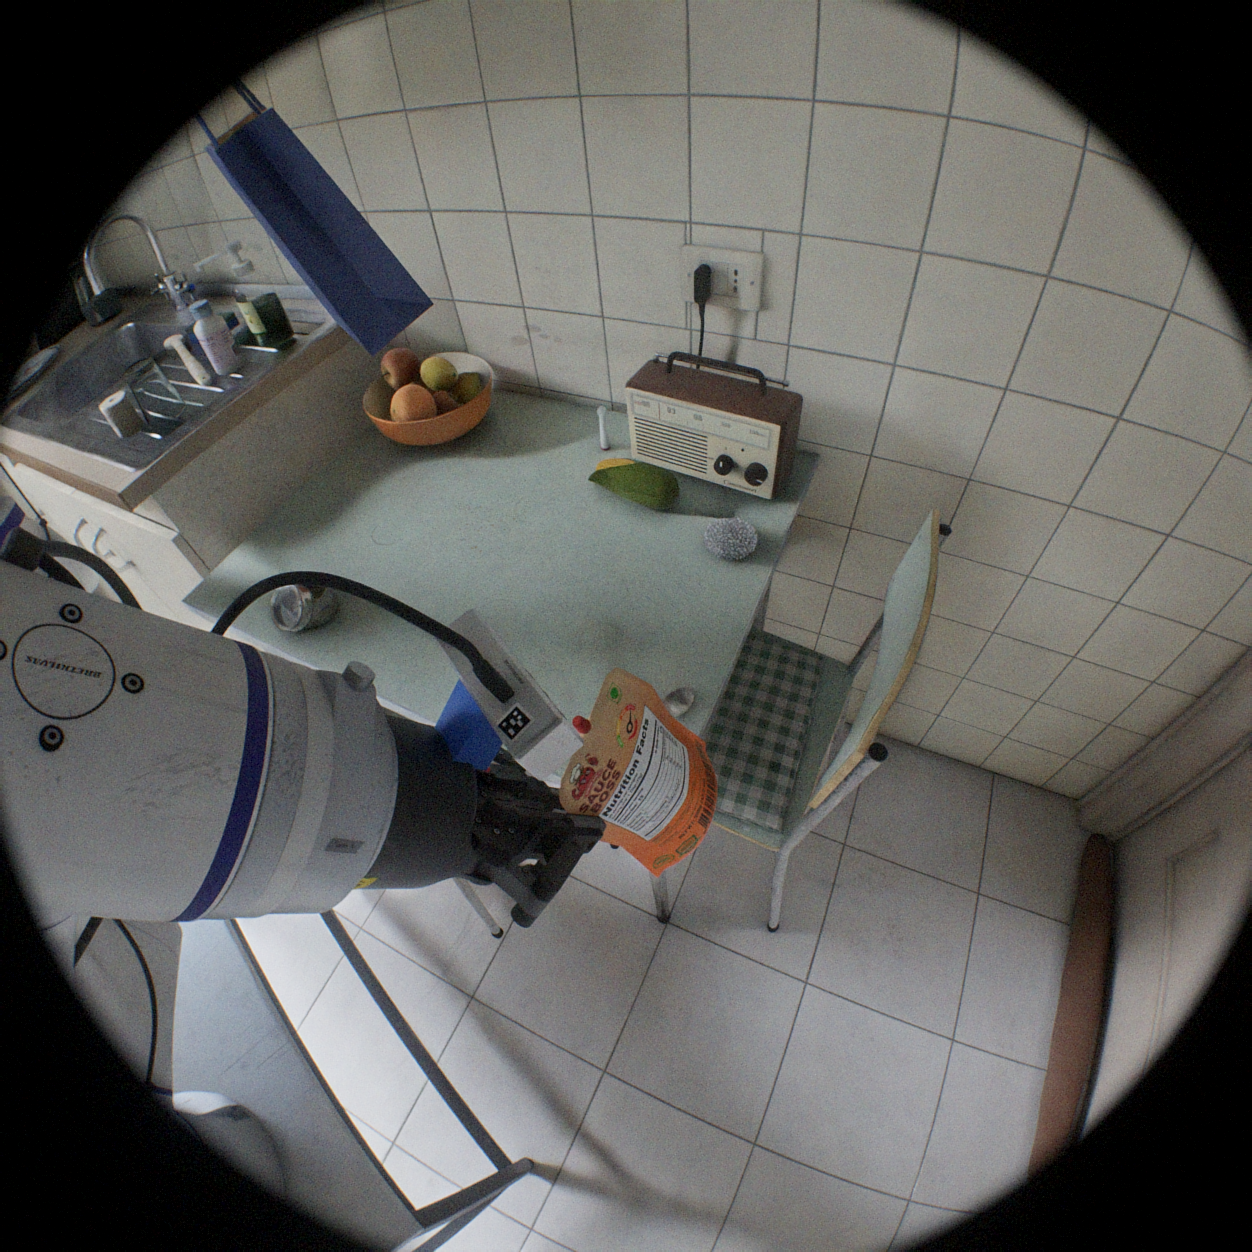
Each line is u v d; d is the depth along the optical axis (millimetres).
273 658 204
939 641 1124
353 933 1215
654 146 696
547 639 733
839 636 1238
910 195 621
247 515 971
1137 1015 883
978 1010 1048
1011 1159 869
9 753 114
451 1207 580
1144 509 756
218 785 159
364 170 874
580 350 984
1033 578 928
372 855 205
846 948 1146
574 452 973
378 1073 1044
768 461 804
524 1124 987
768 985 1115
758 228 725
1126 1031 892
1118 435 705
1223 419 617
